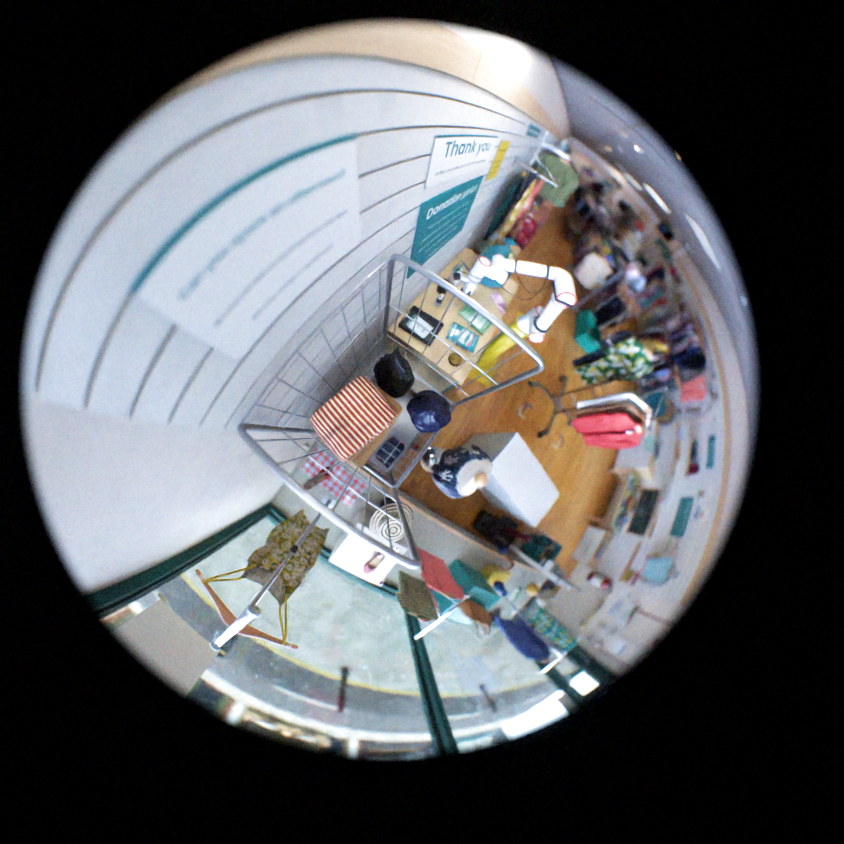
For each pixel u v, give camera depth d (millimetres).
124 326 116
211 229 159
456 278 1082
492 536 1510
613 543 1381
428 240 794
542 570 1033
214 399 389
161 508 307
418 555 466
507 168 787
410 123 211
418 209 552
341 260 473
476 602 974
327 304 564
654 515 947
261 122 78
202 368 301
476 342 1275
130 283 98
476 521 1861
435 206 598
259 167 142
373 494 1540
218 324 280
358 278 603
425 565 1053
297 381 709
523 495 1262
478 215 1130
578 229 2831
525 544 1693
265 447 823
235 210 168
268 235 249
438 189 529
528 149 712
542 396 2239
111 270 61
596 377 1629
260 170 145
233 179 129
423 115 198
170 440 300
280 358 533
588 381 1764
